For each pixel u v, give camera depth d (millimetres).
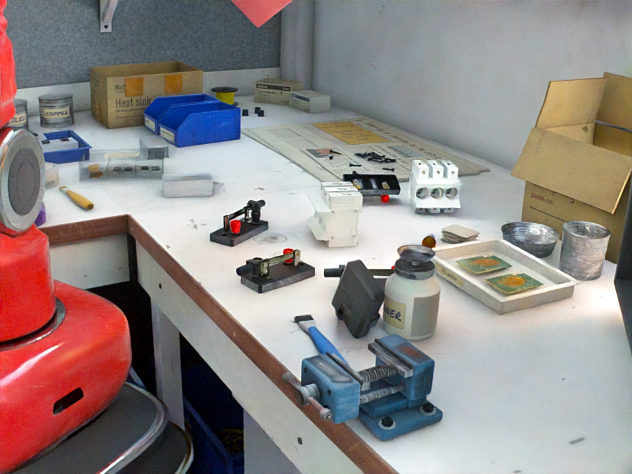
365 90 2097
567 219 1244
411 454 714
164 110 1809
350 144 1785
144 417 1004
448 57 1777
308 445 859
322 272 1108
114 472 912
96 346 895
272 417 934
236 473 1638
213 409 2149
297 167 1607
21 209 827
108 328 923
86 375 882
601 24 1373
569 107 1300
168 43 2154
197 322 1113
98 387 906
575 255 1103
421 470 691
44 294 875
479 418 773
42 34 1953
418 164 1355
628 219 942
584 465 696
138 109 1899
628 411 784
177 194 1398
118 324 942
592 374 857
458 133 1794
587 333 953
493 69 1654
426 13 1817
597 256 1097
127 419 979
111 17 2005
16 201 814
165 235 1219
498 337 939
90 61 2051
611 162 1138
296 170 1586
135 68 2051
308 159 1652
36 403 813
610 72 1378
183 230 1243
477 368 868
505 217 1364
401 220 1326
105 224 1287
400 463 700
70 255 1284
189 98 1936
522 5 1542
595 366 875
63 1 1952
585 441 733
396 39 1938
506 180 1584
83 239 1275
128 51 2099
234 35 2253
